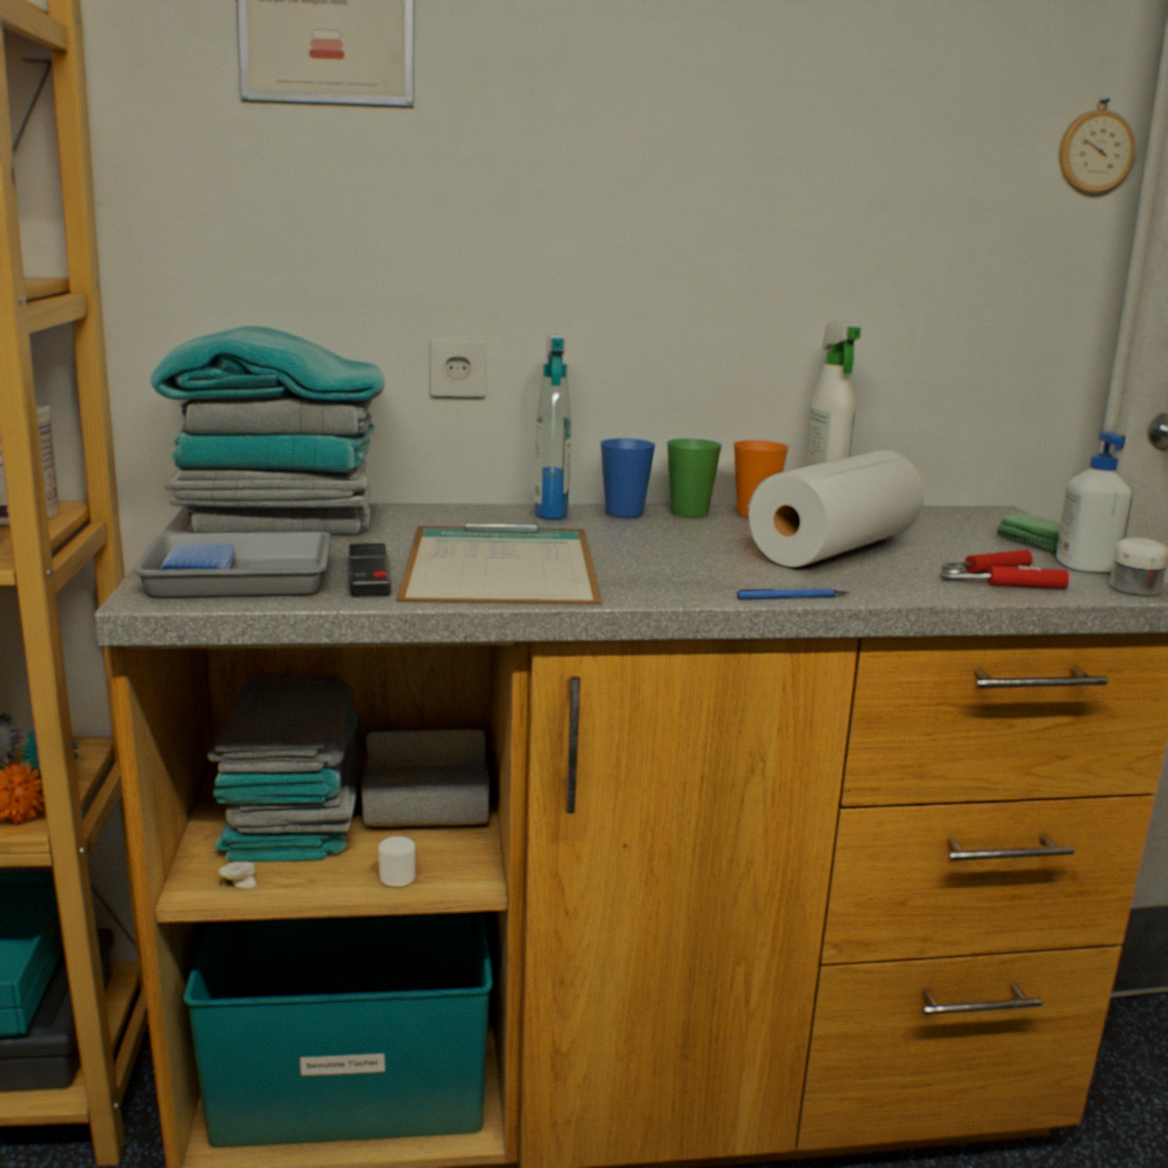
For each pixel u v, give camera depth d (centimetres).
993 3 161.0
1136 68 166.4
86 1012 151.9
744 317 170.7
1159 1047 192.1
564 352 157.1
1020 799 145.4
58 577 141.3
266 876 145.1
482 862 150.4
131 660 128.0
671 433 174.8
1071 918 151.4
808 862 143.1
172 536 136.9
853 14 159.2
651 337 169.9
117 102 150.7
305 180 156.9
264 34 149.8
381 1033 149.2
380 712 178.9
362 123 155.6
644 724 134.1
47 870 184.1
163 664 143.8
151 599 124.7
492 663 173.1
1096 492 144.8
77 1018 152.1
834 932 147.0
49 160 151.8
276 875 145.4
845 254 169.7
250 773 143.7
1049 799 145.6
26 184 152.4
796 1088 154.4
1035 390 180.2
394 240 160.9
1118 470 171.2
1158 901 198.5
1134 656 139.9
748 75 160.0
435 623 124.8
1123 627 136.1
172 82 150.9
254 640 122.7
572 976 143.9
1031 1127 162.6
